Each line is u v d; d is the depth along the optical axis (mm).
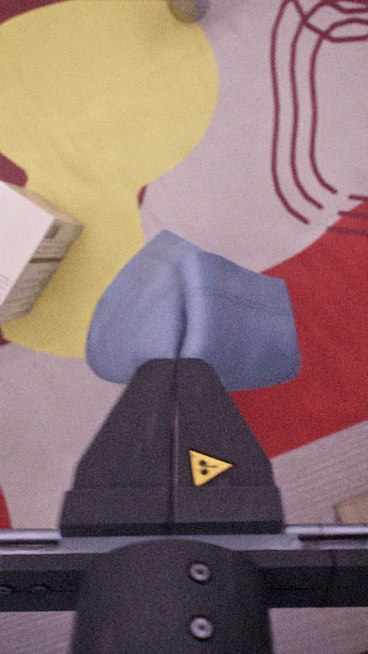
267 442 493
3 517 516
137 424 198
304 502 500
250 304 291
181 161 463
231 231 469
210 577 135
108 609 132
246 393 488
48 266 446
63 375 494
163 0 447
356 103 450
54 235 406
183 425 196
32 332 490
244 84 452
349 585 158
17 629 532
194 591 131
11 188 384
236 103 455
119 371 303
